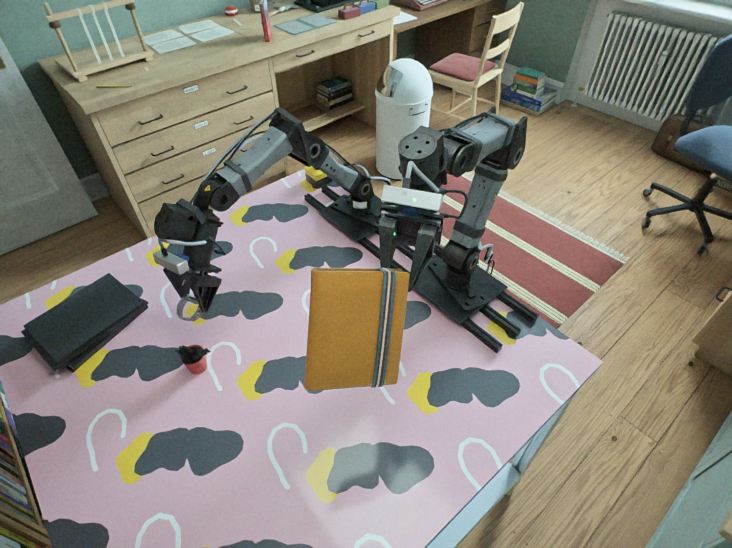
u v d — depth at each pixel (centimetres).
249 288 124.2
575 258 251.0
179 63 230.6
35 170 250.4
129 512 85.0
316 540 81.2
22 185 250.2
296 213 146.7
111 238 271.0
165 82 216.6
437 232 72.9
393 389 101.9
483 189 101.5
